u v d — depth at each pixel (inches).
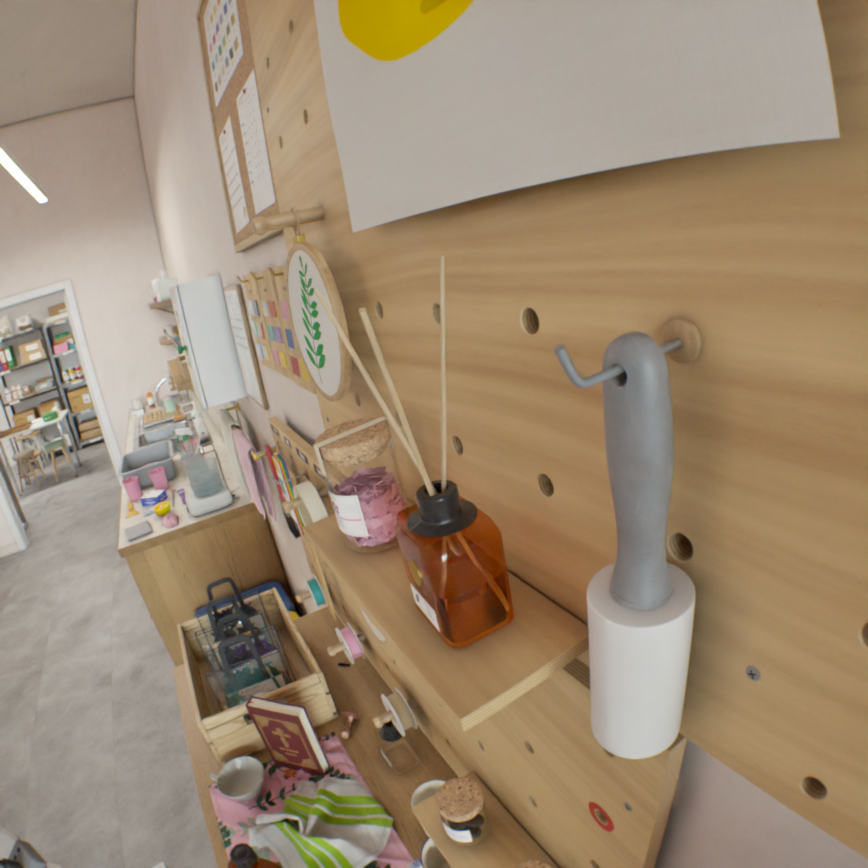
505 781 22.00
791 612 7.61
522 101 8.26
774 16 4.29
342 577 17.25
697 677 9.96
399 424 20.26
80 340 155.77
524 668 12.09
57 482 223.34
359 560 18.01
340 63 13.47
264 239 34.81
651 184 7.83
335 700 41.60
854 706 6.65
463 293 13.73
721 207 6.89
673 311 8.32
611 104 6.78
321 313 20.26
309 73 17.88
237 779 33.86
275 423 44.14
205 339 59.73
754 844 10.87
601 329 9.92
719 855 12.22
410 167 12.08
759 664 8.42
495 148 9.25
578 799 16.19
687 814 13.28
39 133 132.89
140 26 89.51
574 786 16.18
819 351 6.25
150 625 111.83
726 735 9.48
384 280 17.58
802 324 6.36
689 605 8.56
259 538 84.37
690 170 7.11
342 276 20.80
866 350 5.62
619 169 8.27
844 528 6.48
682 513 9.38
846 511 6.41
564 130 7.78
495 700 11.44
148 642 105.82
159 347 170.18
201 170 53.42
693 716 10.30
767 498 7.64
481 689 11.76
